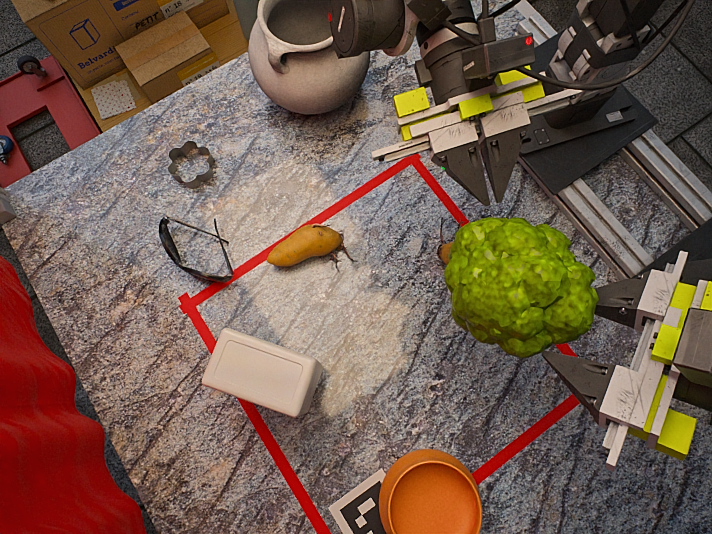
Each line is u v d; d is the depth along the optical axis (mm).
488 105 418
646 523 649
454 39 418
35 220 770
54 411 638
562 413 687
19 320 689
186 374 703
